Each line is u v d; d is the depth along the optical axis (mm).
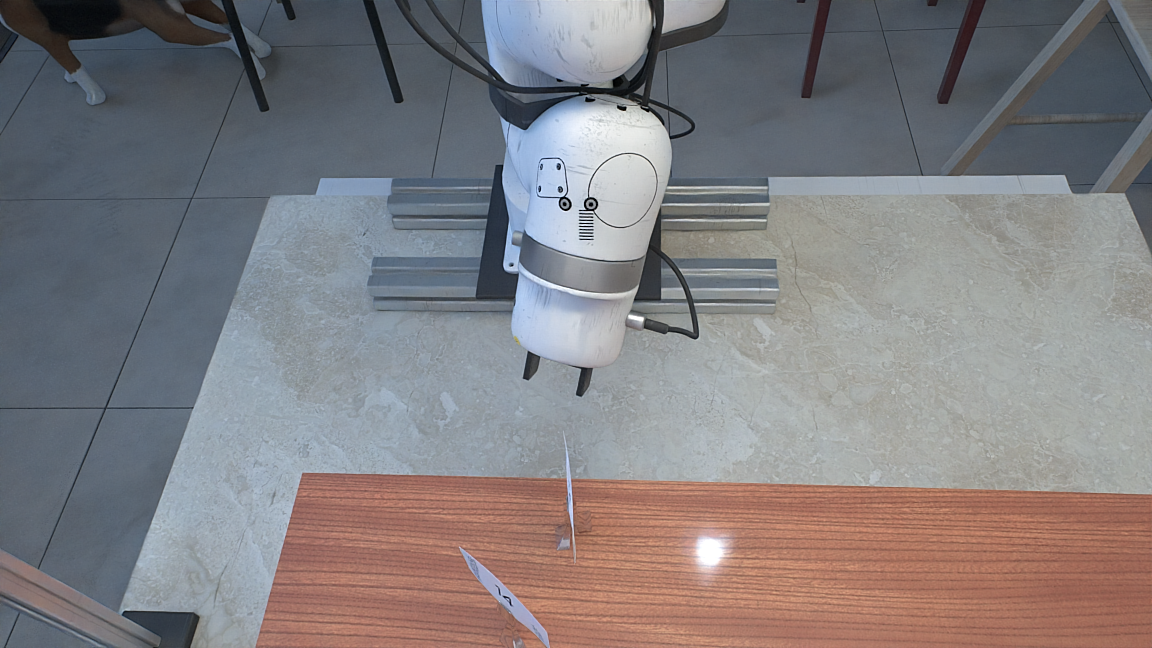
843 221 883
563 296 501
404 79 2323
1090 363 769
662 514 707
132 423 1733
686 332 514
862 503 703
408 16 416
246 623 675
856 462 726
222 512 731
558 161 463
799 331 806
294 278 879
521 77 503
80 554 1576
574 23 414
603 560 687
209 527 724
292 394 797
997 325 798
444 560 695
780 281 842
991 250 850
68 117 2304
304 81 2341
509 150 529
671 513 707
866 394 763
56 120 2299
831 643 641
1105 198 881
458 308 837
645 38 436
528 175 505
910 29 2328
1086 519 686
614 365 796
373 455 755
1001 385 761
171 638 660
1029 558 670
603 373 791
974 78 2197
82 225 2065
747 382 777
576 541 698
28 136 2267
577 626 658
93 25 2139
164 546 716
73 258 2004
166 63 2419
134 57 2442
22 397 1785
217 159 2178
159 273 1963
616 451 744
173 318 1885
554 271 485
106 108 2318
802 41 2323
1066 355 775
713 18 622
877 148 2070
